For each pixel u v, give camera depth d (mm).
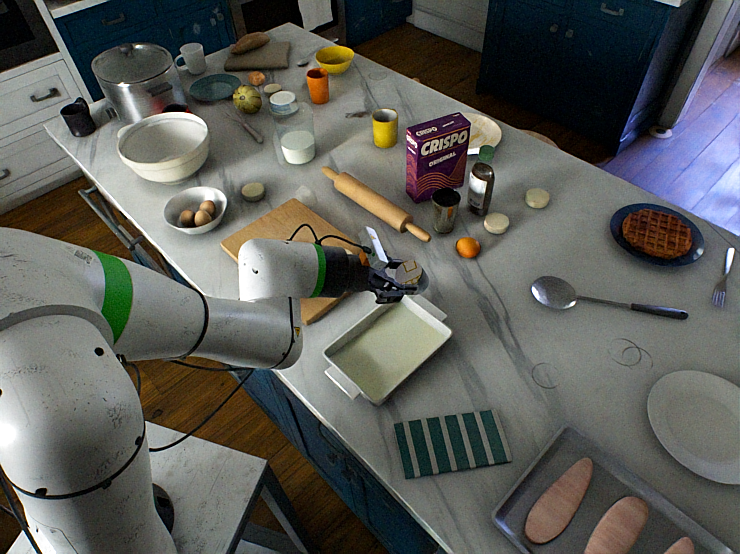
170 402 2024
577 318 1131
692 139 3087
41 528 413
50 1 2453
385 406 1005
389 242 1302
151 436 981
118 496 409
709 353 1062
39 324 395
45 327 394
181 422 1967
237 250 1268
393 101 1747
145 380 2092
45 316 404
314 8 3349
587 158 2988
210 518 880
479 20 3760
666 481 894
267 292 827
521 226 1327
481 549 832
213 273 1249
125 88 1541
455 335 1110
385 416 991
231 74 1906
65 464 349
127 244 1566
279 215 1349
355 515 1727
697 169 2896
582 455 927
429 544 1072
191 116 1502
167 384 2078
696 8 2636
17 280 413
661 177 2857
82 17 2507
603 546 811
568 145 3077
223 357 724
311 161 1536
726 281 1188
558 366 1053
